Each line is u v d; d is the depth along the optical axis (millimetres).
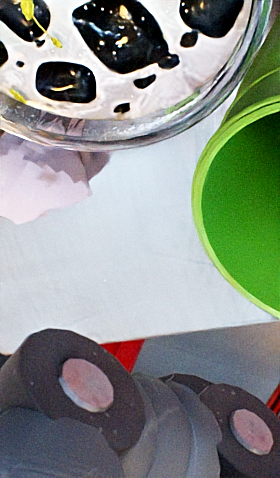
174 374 141
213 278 506
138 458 111
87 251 518
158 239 503
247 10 269
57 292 538
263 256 386
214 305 515
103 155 486
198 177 352
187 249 501
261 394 1590
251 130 404
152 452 112
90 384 110
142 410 112
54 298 541
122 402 111
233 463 116
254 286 376
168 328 530
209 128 463
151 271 514
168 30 278
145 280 518
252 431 121
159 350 1600
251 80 363
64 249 522
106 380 112
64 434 103
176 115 283
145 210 496
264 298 375
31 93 301
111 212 502
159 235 501
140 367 1630
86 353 113
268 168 411
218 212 374
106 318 538
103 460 104
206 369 1594
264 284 379
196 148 470
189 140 469
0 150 472
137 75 288
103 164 488
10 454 100
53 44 288
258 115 333
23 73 298
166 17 277
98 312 538
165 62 283
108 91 294
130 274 519
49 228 517
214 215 371
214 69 281
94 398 109
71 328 549
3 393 108
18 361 107
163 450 113
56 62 293
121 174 489
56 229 517
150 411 113
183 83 286
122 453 108
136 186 490
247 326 1528
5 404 107
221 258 370
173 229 497
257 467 118
